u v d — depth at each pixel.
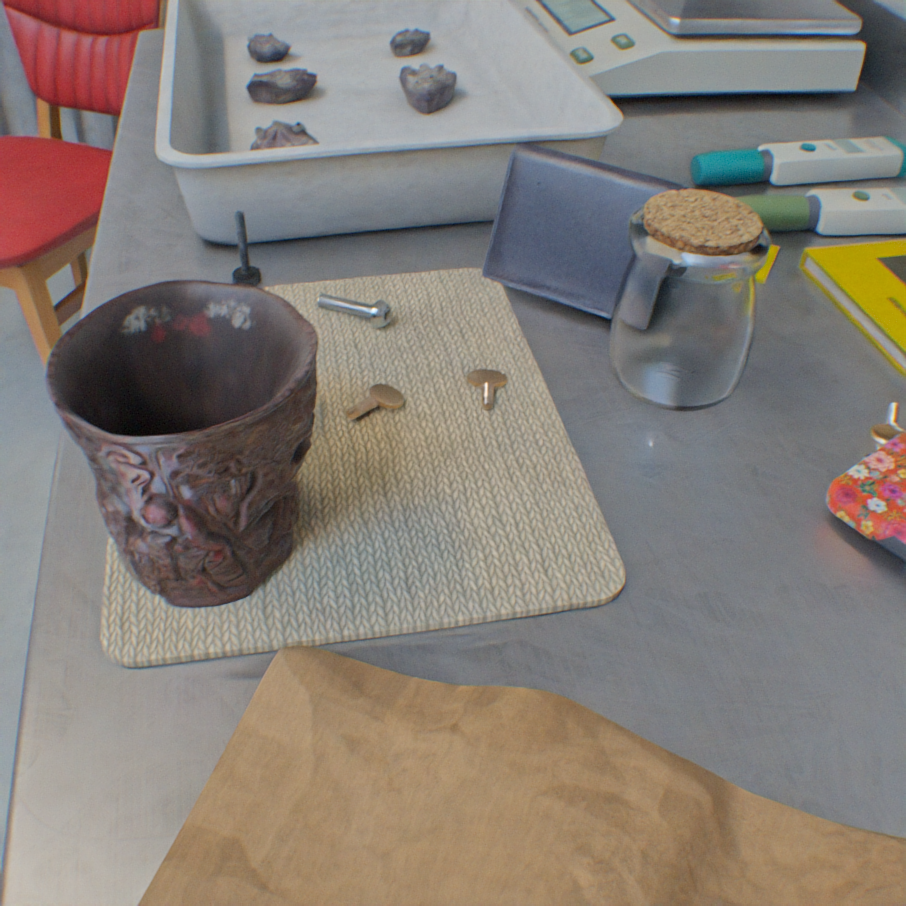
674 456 0.479
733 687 0.376
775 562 0.426
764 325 0.568
